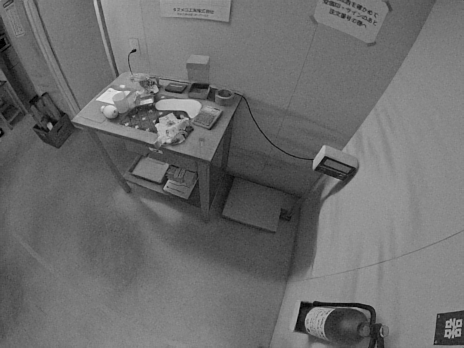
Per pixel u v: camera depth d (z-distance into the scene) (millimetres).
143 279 1289
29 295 1002
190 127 867
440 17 286
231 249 1480
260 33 756
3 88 1576
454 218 281
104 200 1584
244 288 1328
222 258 1437
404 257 426
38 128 1753
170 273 1339
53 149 1829
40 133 1699
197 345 1076
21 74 1907
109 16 795
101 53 1750
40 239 1290
